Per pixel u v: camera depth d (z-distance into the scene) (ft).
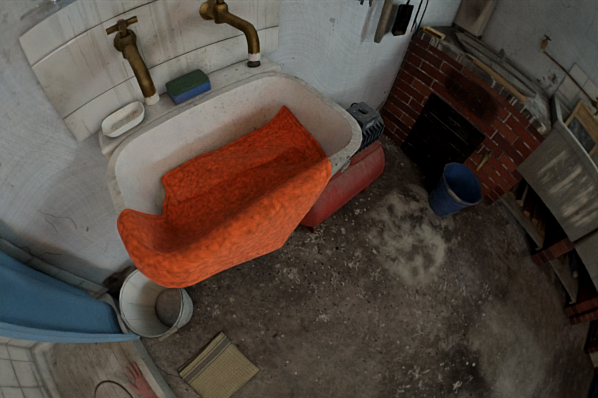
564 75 2.688
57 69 0.884
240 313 3.277
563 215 2.876
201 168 1.797
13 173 0.984
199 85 1.599
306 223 3.511
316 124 1.855
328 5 2.029
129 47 0.989
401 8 2.414
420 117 4.367
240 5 1.495
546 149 2.812
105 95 1.299
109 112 1.414
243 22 1.157
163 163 1.671
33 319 1.060
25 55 0.642
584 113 2.447
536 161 3.106
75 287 2.228
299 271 3.695
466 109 3.462
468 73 3.059
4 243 1.083
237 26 1.188
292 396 2.682
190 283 1.100
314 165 1.369
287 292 3.508
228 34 1.648
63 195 1.517
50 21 0.634
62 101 1.052
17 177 1.032
